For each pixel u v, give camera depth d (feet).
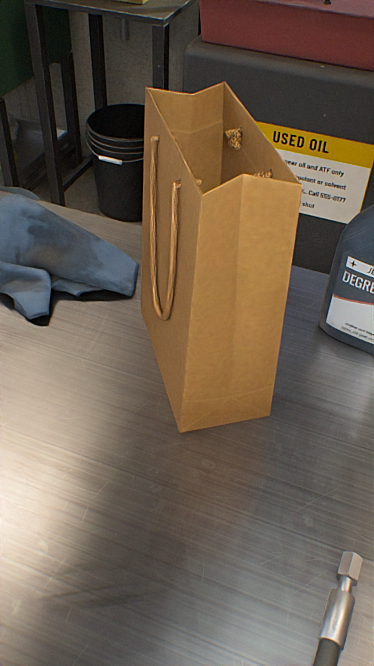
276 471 2.029
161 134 1.825
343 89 5.408
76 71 8.568
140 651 1.617
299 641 1.649
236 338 1.902
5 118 7.188
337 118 5.589
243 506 1.933
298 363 2.388
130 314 2.557
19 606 1.690
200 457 2.059
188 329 1.810
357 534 1.877
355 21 5.155
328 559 1.817
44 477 1.984
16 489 1.949
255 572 1.781
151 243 2.077
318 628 1.674
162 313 2.029
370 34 5.183
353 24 5.177
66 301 2.602
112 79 8.444
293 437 2.131
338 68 5.436
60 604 1.697
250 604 1.715
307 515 1.918
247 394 2.058
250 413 2.151
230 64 5.633
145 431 2.128
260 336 1.902
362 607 1.719
